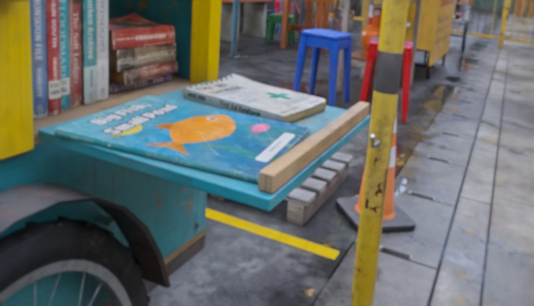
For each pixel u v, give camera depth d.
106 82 0.884
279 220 2.082
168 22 1.104
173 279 1.626
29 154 0.689
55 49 0.761
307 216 2.094
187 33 1.088
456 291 1.722
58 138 0.659
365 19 5.399
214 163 0.596
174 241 1.054
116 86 0.933
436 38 5.324
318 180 2.291
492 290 1.750
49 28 0.747
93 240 0.709
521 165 3.067
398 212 2.203
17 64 0.635
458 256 1.949
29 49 0.648
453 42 9.605
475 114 4.209
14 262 0.592
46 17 0.741
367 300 1.370
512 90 5.431
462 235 2.118
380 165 1.291
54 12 0.750
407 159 2.993
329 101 3.897
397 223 2.102
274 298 1.585
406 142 3.277
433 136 3.469
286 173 0.579
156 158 0.610
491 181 2.757
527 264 1.944
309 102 0.887
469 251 1.995
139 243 0.841
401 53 1.241
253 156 0.631
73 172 0.768
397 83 1.254
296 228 2.031
